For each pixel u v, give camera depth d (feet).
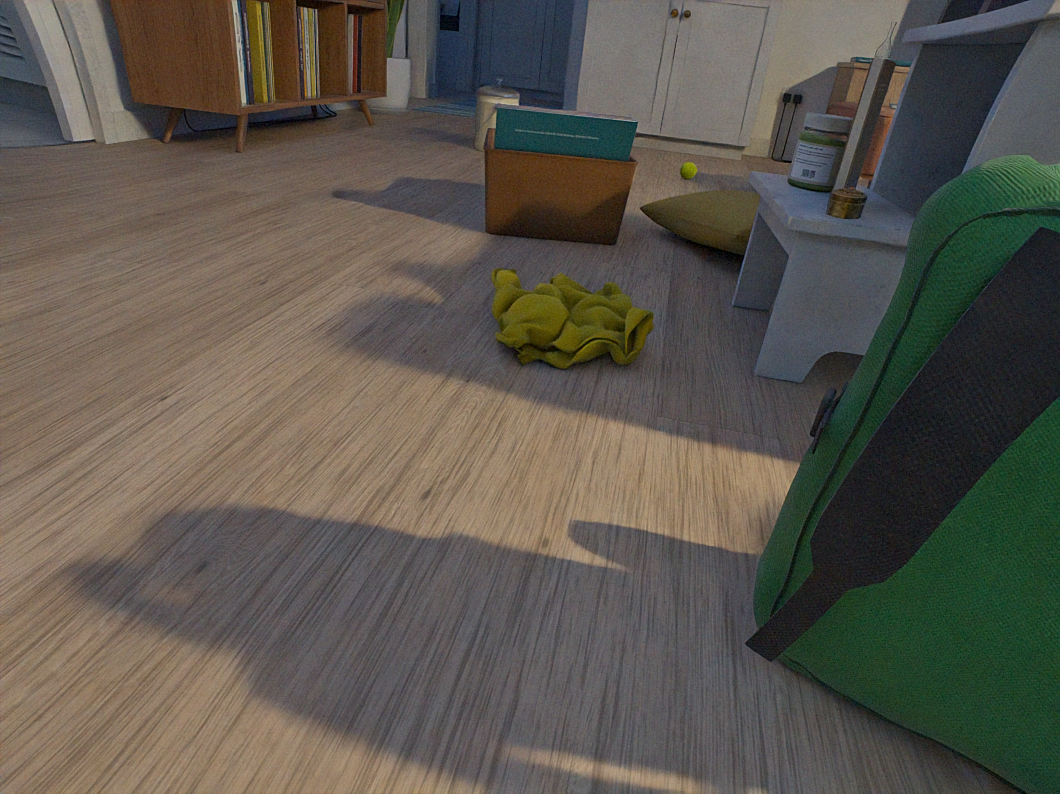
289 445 2.381
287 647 1.616
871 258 2.957
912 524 1.195
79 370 2.712
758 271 4.126
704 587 1.942
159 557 1.836
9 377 2.609
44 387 2.567
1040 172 1.103
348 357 3.060
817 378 3.364
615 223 5.226
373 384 2.851
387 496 2.173
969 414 1.091
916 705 1.402
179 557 1.845
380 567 1.885
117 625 1.619
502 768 1.398
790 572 1.534
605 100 10.896
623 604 1.849
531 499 2.231
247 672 1.542
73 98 6.787
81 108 6.886
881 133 5.990
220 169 6.429
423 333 3.395
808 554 1.463
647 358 3.388
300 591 1.779
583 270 4.655
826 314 3.111
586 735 1.485
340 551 1.927
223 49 6.613
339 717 1.466
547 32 17.957
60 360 2.770
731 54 10.184
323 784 1.330
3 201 4.742
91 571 1.764
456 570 1.901
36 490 2.030
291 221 5.013
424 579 1.859
